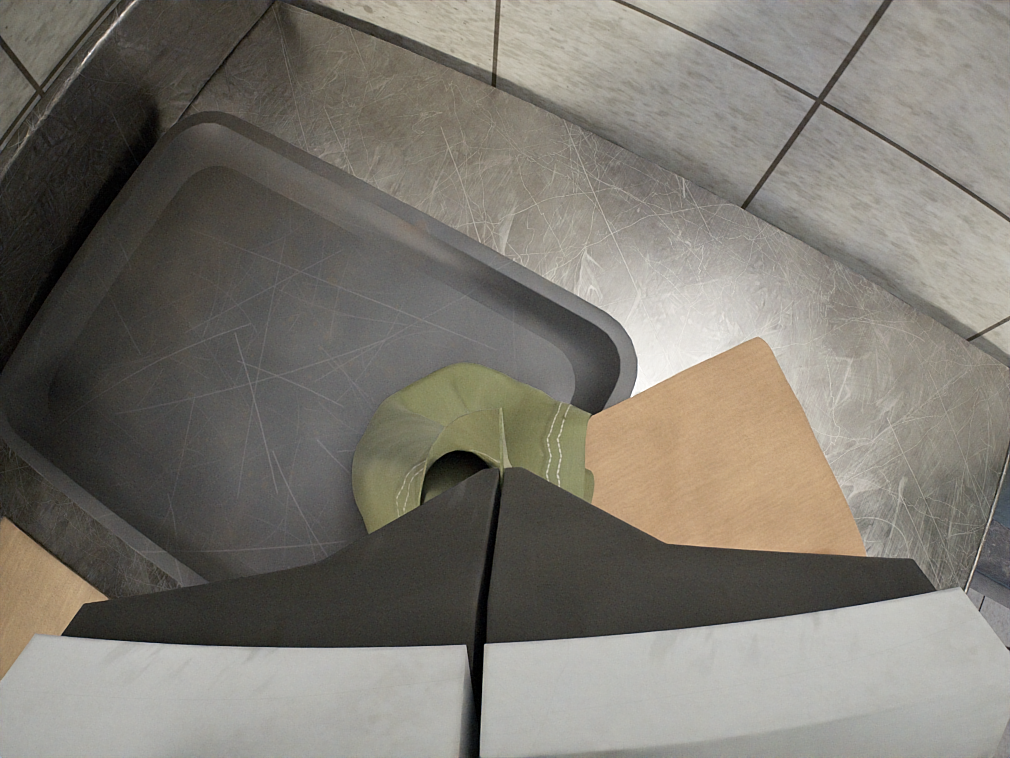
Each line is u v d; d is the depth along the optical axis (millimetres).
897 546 450
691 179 525
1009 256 406
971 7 276
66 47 373
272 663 52
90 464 433
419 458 215
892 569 60
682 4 377
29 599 410
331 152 498
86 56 377
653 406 445
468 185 496
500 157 502
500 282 466
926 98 341
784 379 469
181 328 460
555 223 492
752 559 66
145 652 53
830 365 478
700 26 386
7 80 342
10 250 394
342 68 515
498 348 467
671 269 488
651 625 57
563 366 466
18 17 325
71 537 426
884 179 416
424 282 475
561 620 59
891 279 501
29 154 371
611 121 510
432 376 435
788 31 355
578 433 408
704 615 58
